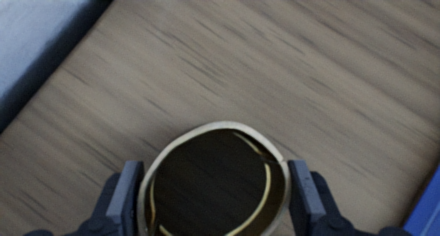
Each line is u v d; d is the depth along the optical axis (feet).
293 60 0.692
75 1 0.724
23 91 0.752
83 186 0.646
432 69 0.686
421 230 0.607
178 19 0.712
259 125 0.667
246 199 0.639
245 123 0.668
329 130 0.664
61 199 0.642
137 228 0.512
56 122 0.671
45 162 0.656
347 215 0.632
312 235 0.404
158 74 0.689
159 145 0.660
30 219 0.635
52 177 0.650
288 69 0.689
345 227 0.414
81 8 0.753
